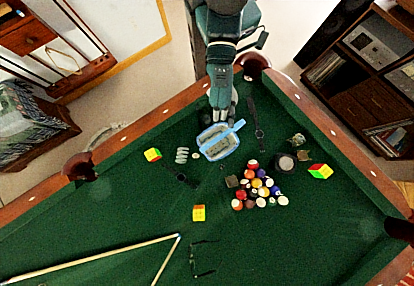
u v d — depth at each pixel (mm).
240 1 174
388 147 1192
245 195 518
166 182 585
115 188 585
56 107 1349
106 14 1088
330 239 534
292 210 555
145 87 1507
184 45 1589
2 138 990
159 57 1568
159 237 549
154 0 1197
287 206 558
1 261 546
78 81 1281
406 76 862
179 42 1597
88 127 1442
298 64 1500
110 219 564
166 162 599
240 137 611
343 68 1256
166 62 1555
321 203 557
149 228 555
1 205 1319
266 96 642
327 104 1398
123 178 591
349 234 536
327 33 1142
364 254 523
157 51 1582
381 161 1319
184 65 1544
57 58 1135
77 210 573
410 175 1291
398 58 843
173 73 1529
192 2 523
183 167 594
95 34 1152
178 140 615
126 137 580
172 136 619
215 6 179
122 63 1485
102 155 569
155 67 1547
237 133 615
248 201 516
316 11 1630
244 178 581
